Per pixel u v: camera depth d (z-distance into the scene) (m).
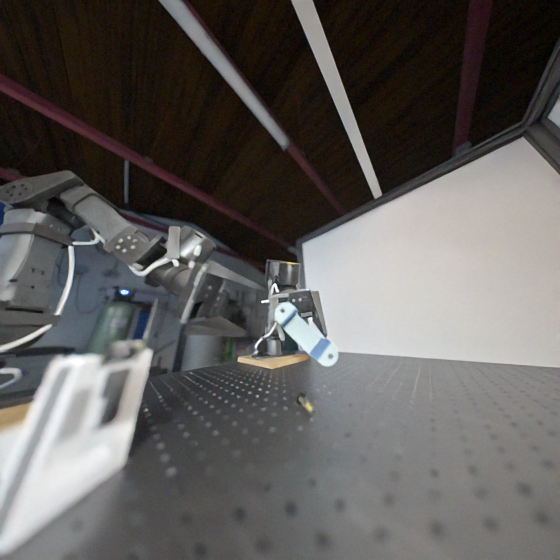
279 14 1.178
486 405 0.231
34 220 0.283
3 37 1.028
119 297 1.933
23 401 0.236
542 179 0.514
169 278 0.255
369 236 0.875
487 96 1.412
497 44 1.207
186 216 3.228
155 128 1.680
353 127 0.558
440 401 0.247
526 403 0.234
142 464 0.142
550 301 0.453
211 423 0.204
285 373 0.434
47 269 0.288
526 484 0.115
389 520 0.096
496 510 0.100
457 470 0.128
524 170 0.545
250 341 3.776
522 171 0.548
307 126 1.803
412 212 0.755
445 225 0.658
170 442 0.170
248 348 3.310
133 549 0.086
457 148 1.205
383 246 0.811
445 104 1.493
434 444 0.157
